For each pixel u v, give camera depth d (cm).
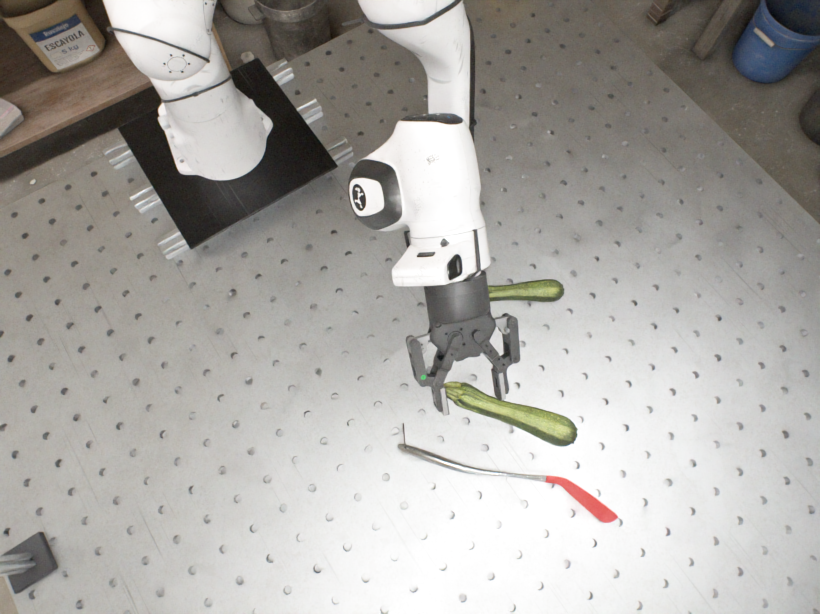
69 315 95.7
